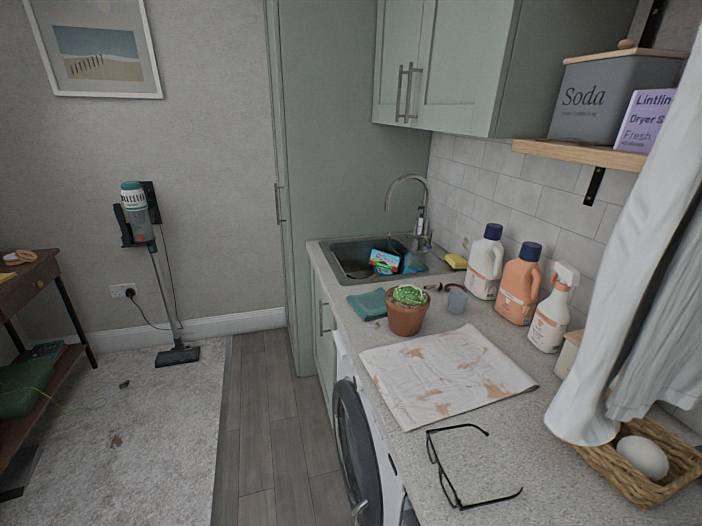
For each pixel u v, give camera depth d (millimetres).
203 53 1597
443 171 1468
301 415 1722
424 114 991
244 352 2152
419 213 1695
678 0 635
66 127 1575
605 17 691
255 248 2103
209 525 1265
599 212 815
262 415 1716
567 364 772
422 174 1604
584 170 841
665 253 328
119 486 1386
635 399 375
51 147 1592
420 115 1015
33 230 1722
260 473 1445
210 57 1612
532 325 917
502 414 701
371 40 1291
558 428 405
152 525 1261
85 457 1496
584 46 706
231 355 2123
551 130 725
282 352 2159
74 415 1679
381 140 1475
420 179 1327
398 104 1068
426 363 828
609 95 598
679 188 263
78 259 1843
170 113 1666
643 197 283
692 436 663
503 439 648
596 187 811
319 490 1386
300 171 1435
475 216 1283
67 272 1856
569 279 798
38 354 1753
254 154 1859
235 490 1379
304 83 1291
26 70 1450
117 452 1521
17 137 1541
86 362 2042
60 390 1840
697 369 419
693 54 240
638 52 552
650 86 588
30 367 1610
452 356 854
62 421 1662
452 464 600
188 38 1557
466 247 1358
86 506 1315
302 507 1326
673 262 293
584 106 646
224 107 1719
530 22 653
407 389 749
